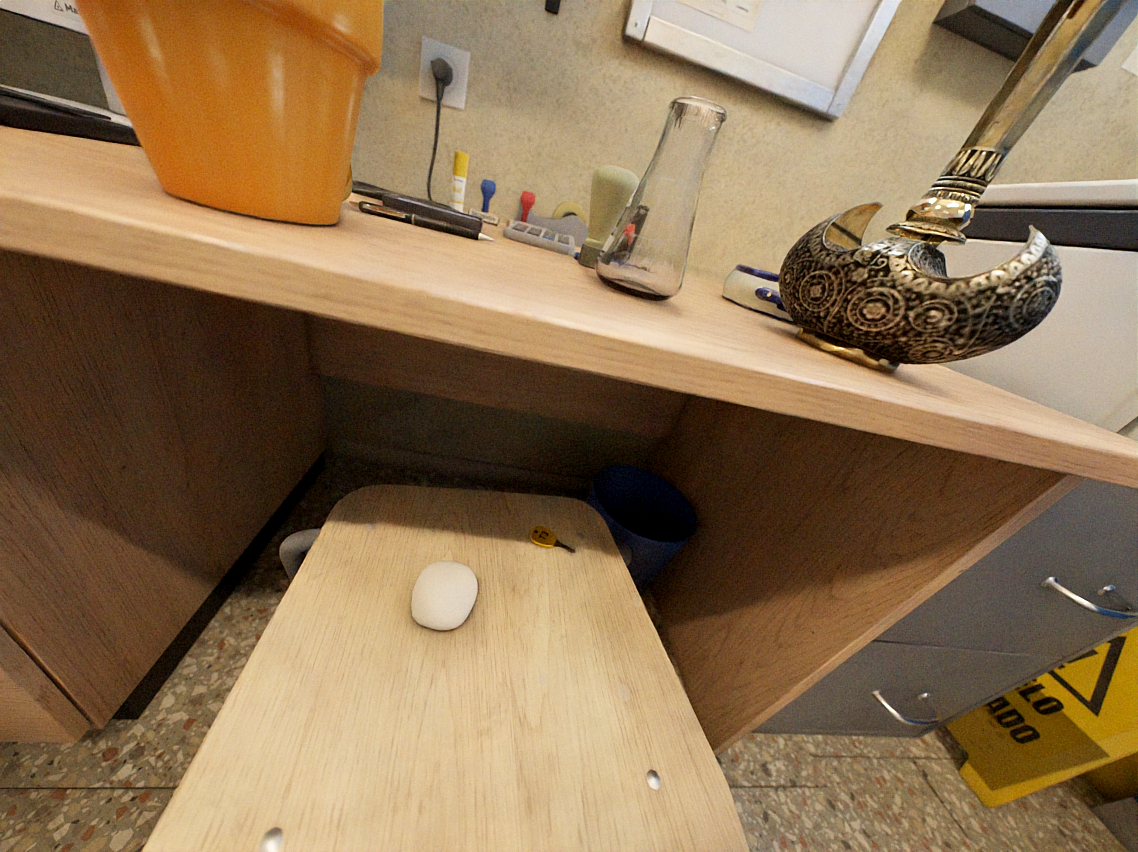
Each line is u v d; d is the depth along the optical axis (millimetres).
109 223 146
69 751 488
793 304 329
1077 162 785
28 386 329
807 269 308
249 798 206
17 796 448
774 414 659
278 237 181
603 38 641
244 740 225
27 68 620
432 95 664
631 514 959
